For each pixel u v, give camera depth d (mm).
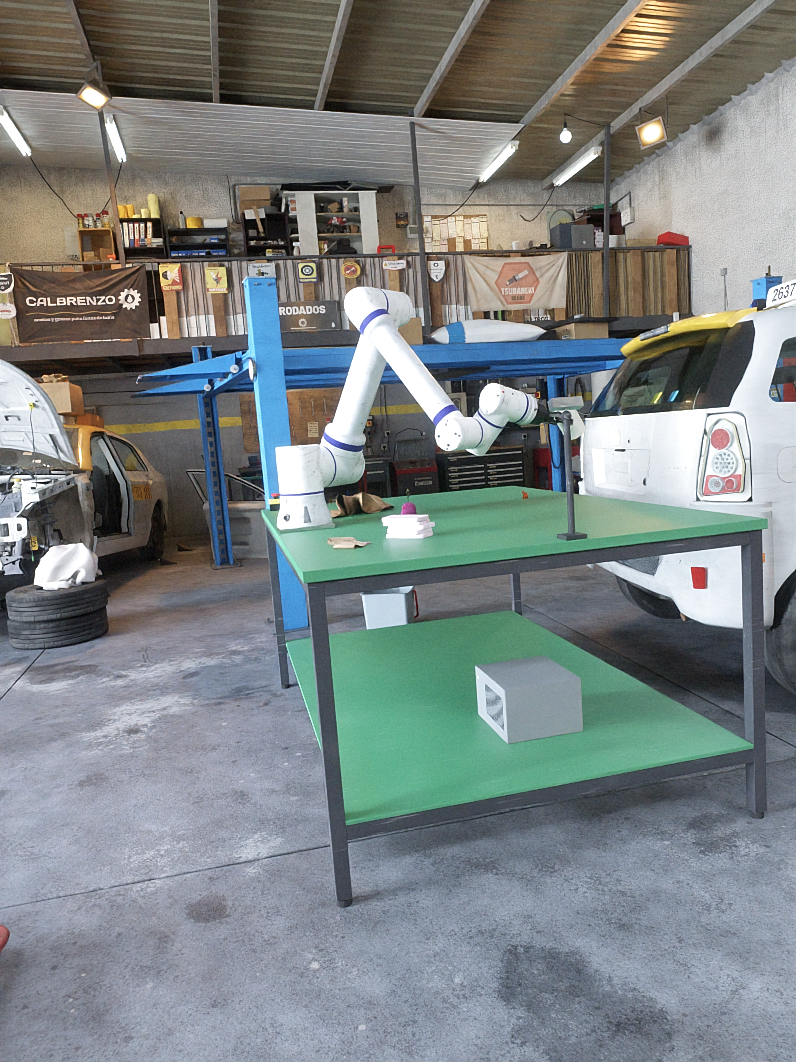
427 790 2067
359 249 10851
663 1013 1532
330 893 2024
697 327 3148
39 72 7729
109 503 7651
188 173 10267
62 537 6380
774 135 8219
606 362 8023
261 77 7944
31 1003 1700
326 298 8889
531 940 1779
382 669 3167
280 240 10310
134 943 1880
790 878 1936
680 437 3000
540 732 2346
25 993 1733
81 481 6237
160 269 8407
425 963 1730
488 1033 1516
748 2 6789
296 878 2106
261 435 4730
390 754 2318
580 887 1966
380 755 2317
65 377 7406
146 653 4603
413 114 8784
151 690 3877
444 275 9109
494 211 11241
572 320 6070
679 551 2071
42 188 9900
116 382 10348
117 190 10097
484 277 9198
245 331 8729
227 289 8584
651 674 3536
